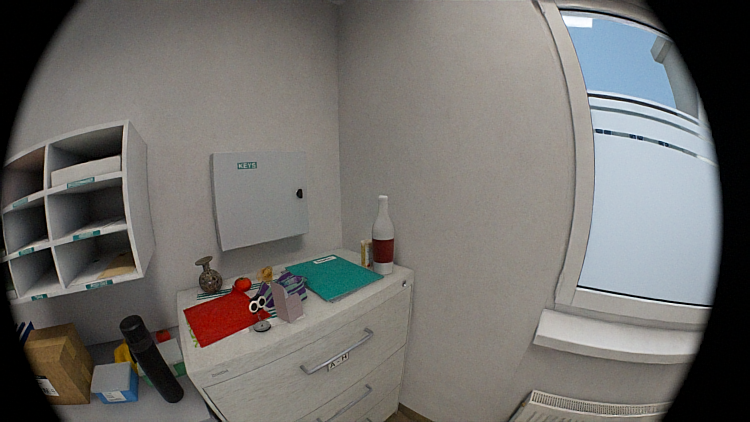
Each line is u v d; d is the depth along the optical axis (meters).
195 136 0.587
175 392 0.286
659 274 0.215
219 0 0.454
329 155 1.013
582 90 0.363
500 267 0.600
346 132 0.992
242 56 0.626
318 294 0.637
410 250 0.845
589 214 0.439
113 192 0.391
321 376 0.540
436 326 0.800
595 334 0.363
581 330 0.411
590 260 0.457
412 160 0.775
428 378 0.856
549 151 0.442
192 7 0.390
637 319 0.272
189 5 0.376
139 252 0.313
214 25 0.495
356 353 0.638
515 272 0.564
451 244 0.718
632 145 0.281
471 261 0.671
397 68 0.732
